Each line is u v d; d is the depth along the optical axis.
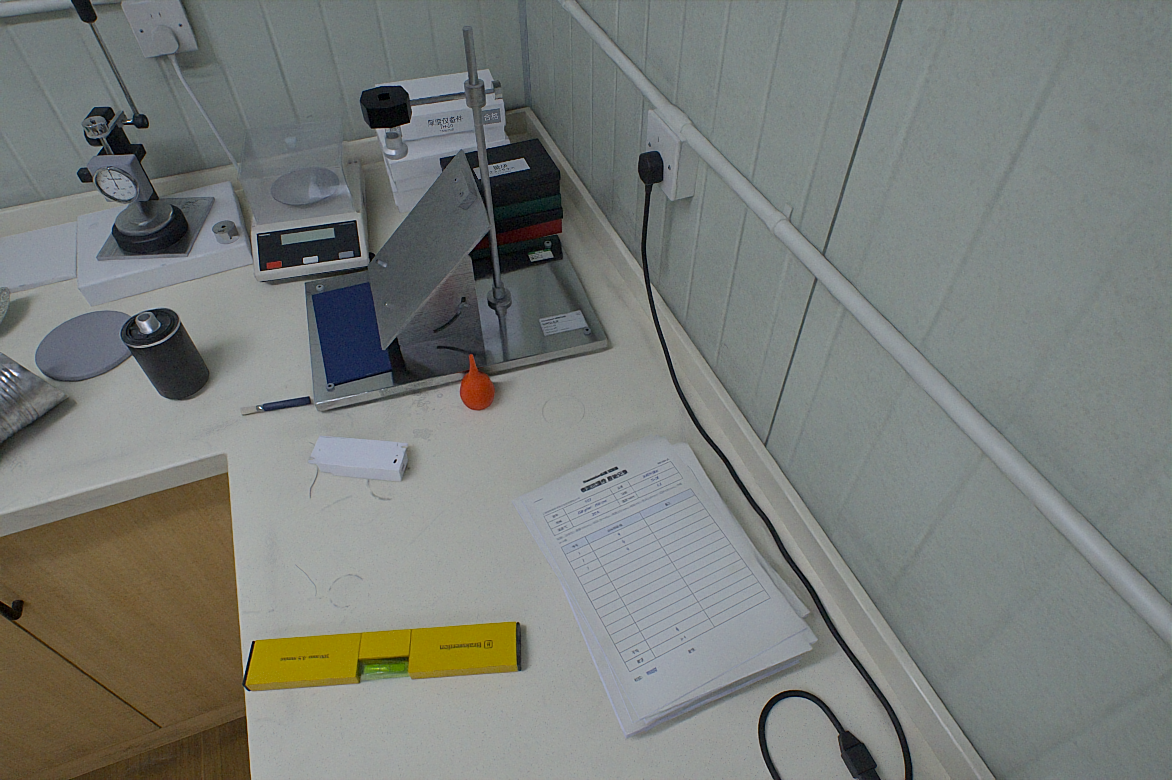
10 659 1.209
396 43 1.376
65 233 1.341
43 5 1.130
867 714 0.776
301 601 0.868
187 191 1.368
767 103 0.743
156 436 1.036
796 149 0.717
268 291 1.243
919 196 0.581
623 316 1.193
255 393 1.089
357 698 0.793
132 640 1.293
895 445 0.698
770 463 0.934
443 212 1.052
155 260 1.231
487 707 0.785
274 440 1.030
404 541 0.920
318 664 0.796
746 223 0.846
